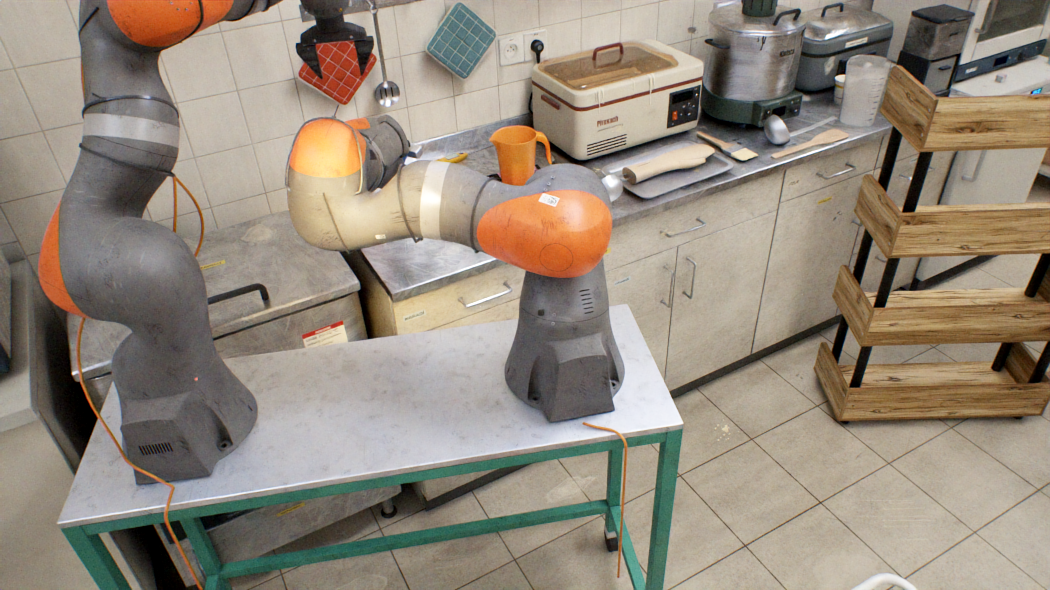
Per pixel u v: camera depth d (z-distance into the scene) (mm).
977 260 3187
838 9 2662
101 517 1276
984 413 2490
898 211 2052
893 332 2282
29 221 1866
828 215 2496
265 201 2140
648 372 1510
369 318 2111
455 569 2160
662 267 2215
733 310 2507
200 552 1883
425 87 2203
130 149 1154
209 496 1298
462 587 2113
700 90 2312
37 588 1716
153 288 1158
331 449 1375
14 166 1790
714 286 2387
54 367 1776
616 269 2121
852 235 2630
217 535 1965
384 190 1287
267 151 2069
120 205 1203
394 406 1458
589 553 2186
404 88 2172
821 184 2390
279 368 1559
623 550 1958
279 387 1512
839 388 2486
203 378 1316
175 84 1870
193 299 1219
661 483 1492
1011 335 2291
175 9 1140
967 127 1887
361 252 1910
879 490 2331
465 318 1934
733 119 2398
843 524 2236
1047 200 3679
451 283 1852
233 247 1917
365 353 1587
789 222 2410
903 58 2494
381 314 1942
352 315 1822
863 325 2286
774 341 2735
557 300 1356
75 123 1806
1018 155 2873
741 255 2374
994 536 2187
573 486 2383
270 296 1741
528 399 1444
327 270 1819
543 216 1197
